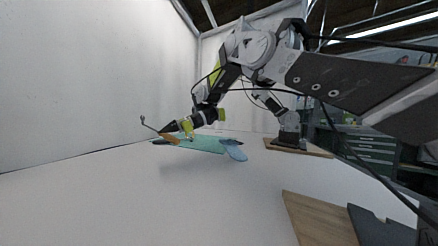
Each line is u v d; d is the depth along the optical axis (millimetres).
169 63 747
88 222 151
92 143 423
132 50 526
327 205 166
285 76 133
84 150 402
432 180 1240
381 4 2003
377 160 1174
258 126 926
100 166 304
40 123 320
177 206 172
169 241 127
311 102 1769
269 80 183
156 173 266
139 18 560
